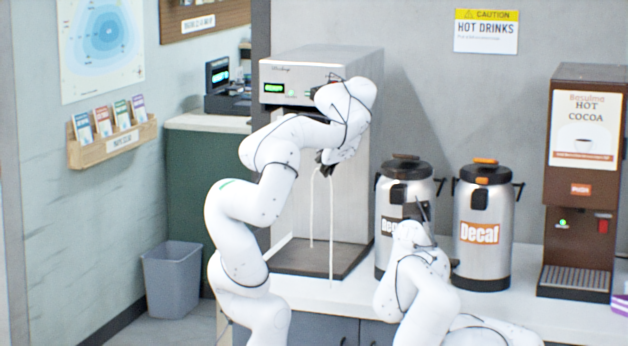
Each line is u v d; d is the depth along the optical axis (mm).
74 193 4395
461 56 3262
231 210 2245
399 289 2072
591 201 2732
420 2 3263
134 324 4978
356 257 3089
